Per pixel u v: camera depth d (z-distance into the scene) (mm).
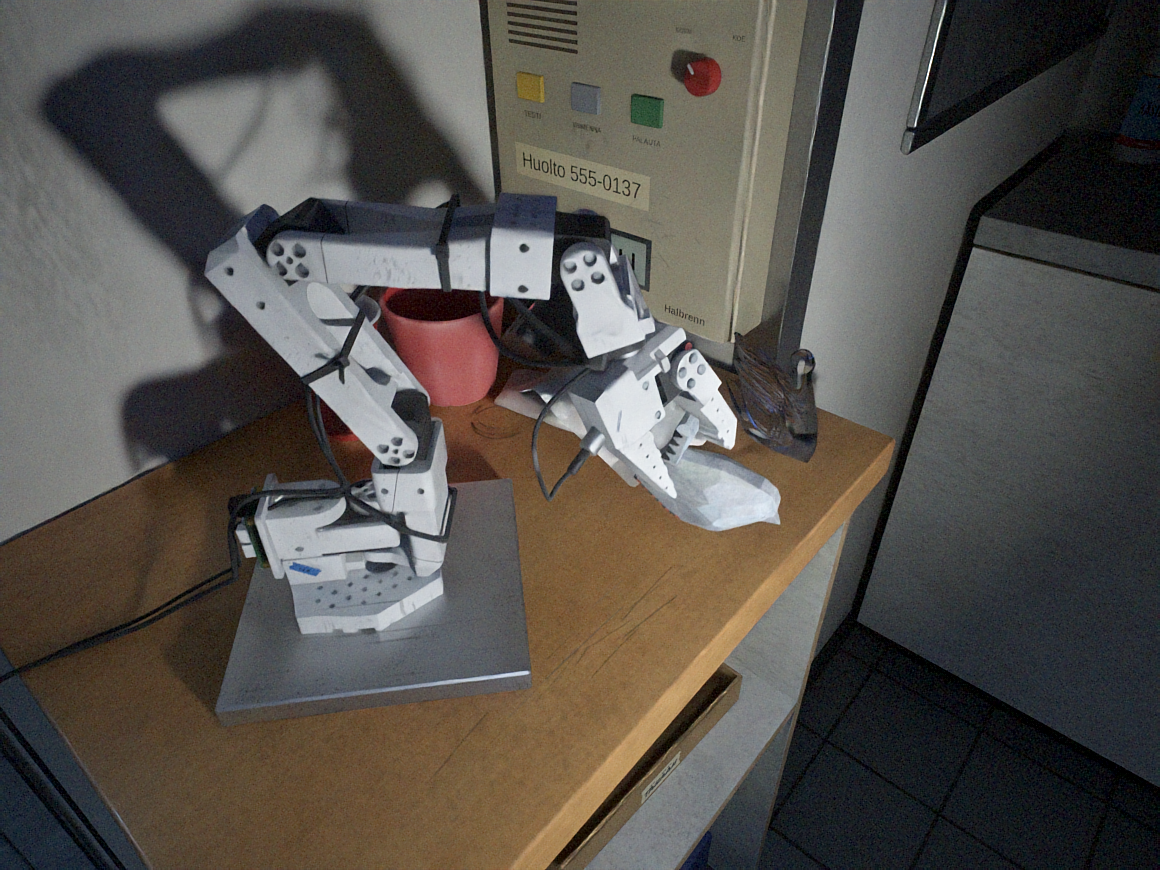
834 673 1502
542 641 494
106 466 614
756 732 857
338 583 494
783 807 1295
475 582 513
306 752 436
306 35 601
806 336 767
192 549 566
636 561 548
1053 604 1182
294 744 440
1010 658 1279
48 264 530
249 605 500
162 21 525
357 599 483
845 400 951
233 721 447
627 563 547
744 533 569
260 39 577
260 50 580
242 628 486
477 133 765
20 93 483
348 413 407
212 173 588
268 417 697
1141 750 1199
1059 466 1079
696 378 419
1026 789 1315
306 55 607
